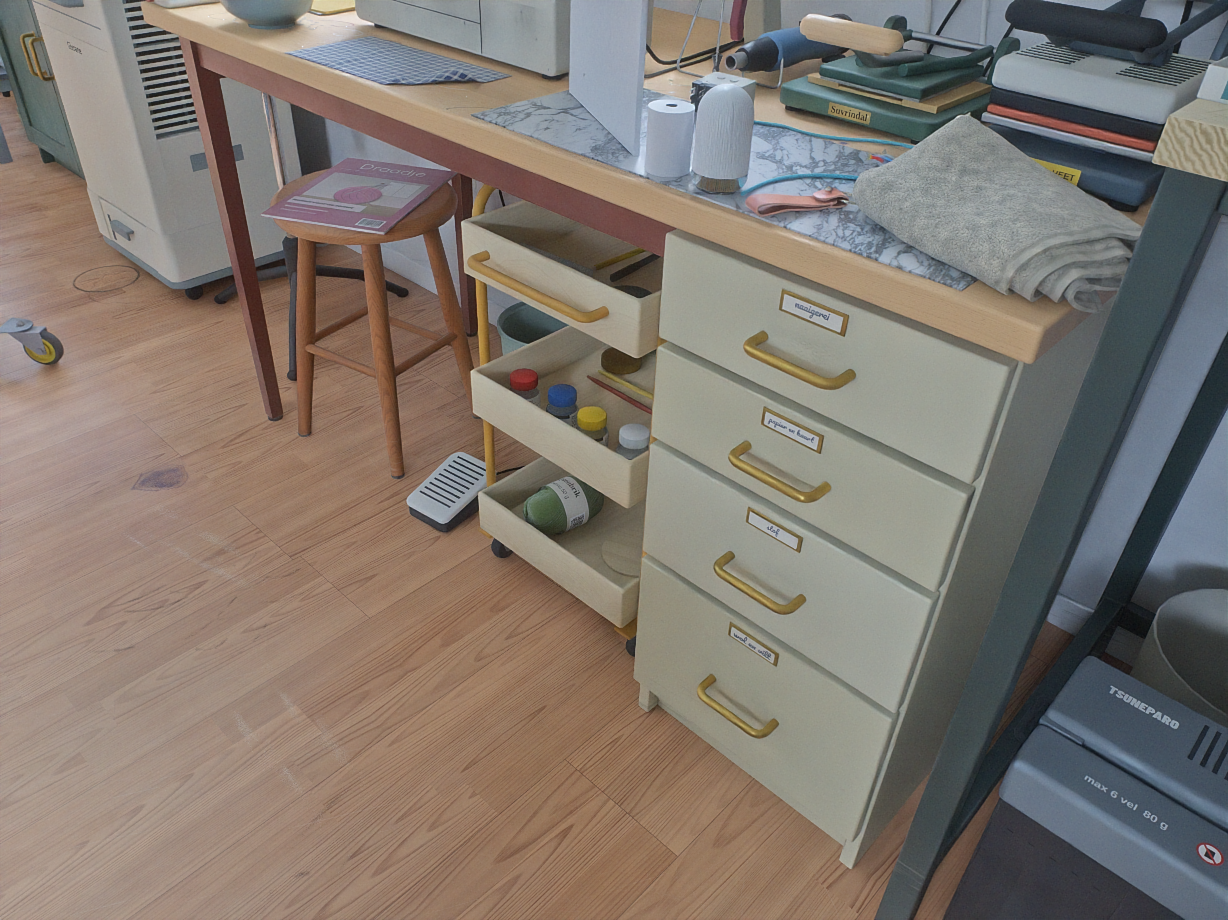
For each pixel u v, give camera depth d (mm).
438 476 1616
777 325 823
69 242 2445
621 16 869
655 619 1142
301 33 1260
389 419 1628
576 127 963
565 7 1054
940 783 865
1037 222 676
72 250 2406
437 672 1331
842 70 1002
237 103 2040
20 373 1929
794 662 994
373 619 1409
